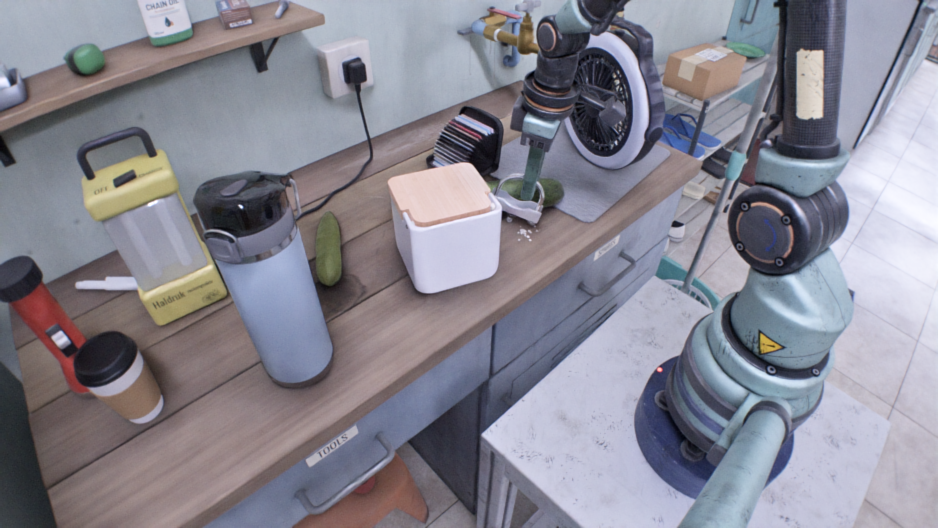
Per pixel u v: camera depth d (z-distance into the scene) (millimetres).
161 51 561
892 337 1644
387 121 982
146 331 614
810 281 365
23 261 442
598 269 858
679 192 948
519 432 569
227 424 522
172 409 533
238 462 490
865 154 2624
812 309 360
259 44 724
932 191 2367
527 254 722
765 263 378
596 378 622
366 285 676
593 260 820
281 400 545
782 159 340
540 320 799
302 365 524
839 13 286
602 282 907
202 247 639
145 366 492
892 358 1575
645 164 897
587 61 804
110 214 500
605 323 687
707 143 1604
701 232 2077
